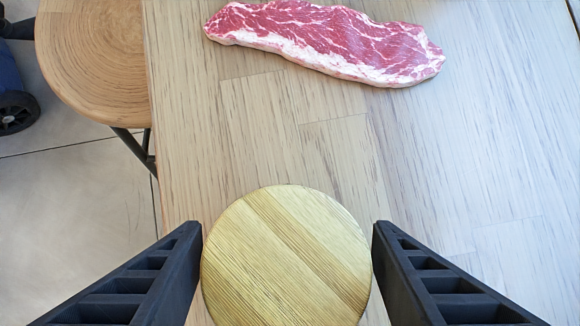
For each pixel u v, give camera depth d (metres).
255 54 0.243
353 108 0.234
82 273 1.037
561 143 0.226
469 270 0.214
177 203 0.226
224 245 0.112
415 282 0.095
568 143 0.226
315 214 0.113
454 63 0.238
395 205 0.222
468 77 0.236
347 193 0.224
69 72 0.521
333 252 0.111
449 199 0.222
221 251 0.112
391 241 0.116
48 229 1.063
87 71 0.520
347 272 0.110
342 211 0.113
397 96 0.235
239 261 0.111
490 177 0.223
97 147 1.105
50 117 1.128
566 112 0.229
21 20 1.194
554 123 0.228
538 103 0.231
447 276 0.098
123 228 1.057
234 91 0.239
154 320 0.084
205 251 0.112
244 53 0.244
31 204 1.079
